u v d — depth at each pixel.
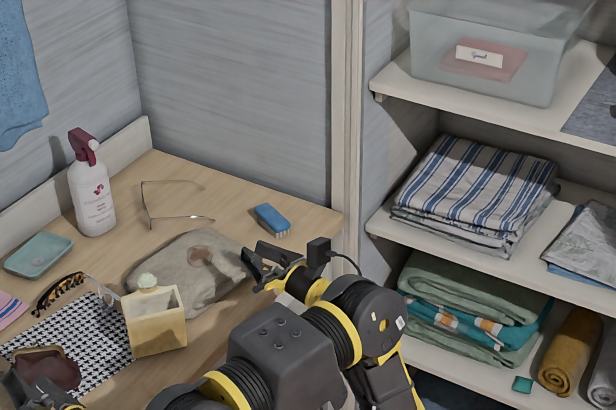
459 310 2.078
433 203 1.909
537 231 1.946
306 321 1.192
